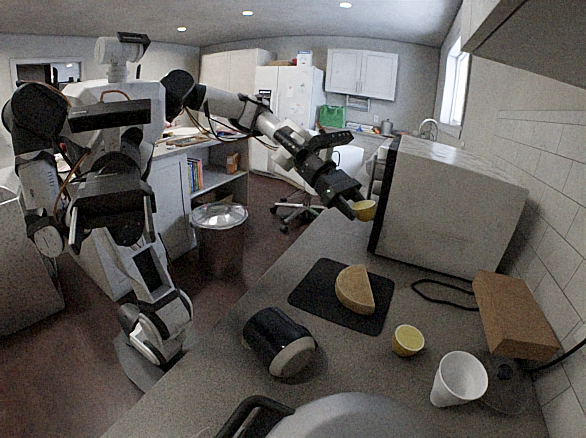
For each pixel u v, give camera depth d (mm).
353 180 605
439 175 487
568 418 163
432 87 2991
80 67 2450
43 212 357
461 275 536
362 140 3272
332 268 582
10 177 964
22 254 964
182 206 1866
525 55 178
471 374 258
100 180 279
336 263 601
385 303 479
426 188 512
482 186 445
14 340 922
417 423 186
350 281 498
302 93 3238
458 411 250
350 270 534
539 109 431
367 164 1193
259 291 502
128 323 978
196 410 262
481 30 171
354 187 599
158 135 584
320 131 557
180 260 2004
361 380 324
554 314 275
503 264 541
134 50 443
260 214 2878
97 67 2681
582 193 264
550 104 378
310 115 3390
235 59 3574
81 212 251
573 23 90
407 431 176
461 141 1350
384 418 193
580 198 268
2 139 1787
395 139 708
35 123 304
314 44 3492
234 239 1741
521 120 531
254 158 3986
